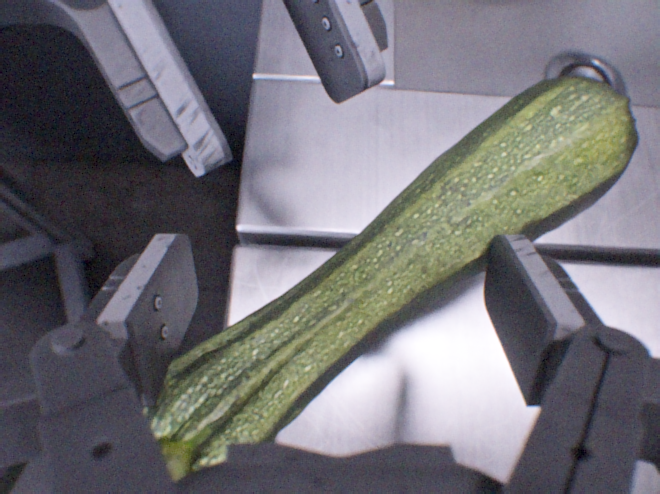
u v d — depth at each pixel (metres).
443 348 0.194
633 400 0.071
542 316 0.092
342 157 0.221
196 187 1.200
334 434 0.180
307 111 0.229
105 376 0.076
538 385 0.097
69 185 1.184
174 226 1.162
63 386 0.074
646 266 0.211
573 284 0.107
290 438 0.179
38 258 1.116
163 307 0.106
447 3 0.523
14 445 0.082
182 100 0.096
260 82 0.233
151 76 0.096
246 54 0.839
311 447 0.178
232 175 1.217
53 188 1.179
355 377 0.188
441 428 0.183
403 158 0.223
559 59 0.504
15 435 0.081
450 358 0.193
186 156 0.113
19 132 1.092
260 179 0.215
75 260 0.980
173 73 0.095
